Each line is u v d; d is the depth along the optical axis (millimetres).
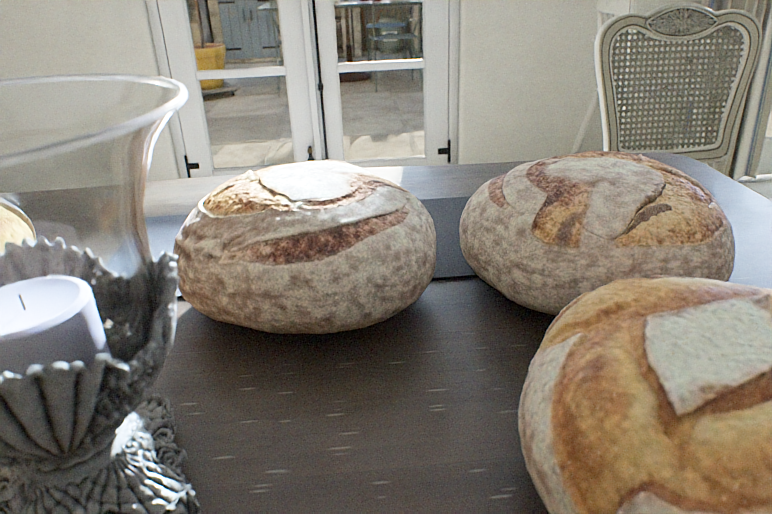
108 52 2434
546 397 331
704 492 262
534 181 543
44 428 264
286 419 432
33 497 320
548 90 2653
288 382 471
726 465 261
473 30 2512
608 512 280
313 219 490
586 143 2780
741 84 1518
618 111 1534
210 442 414
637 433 284
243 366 492
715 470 262
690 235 477
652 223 479
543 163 584
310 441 411
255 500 367
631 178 522
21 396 246
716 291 367
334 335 528
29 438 267
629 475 276
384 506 359
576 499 292
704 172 882
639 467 275
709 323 334
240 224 497
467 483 373
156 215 805
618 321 357
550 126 2729
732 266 505
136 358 293
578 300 422
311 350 509
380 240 488
